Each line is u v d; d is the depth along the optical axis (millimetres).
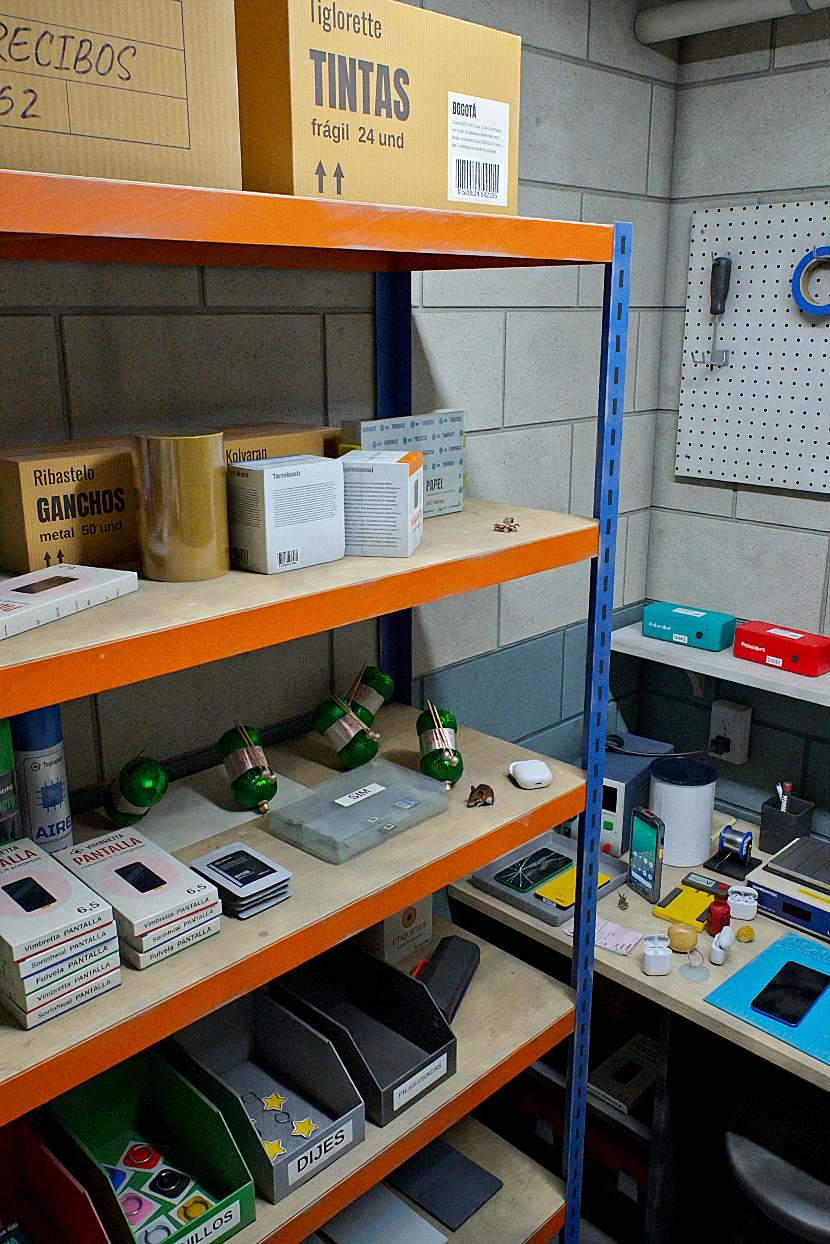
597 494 1377
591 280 1903
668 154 1993
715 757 2211
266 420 1455
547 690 2061
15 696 824
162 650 912
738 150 1918
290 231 920
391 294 1562
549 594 2003
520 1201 1647
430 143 1117
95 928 972
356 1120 1276
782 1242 2014
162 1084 1289
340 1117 1321
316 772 1474
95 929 972
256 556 1092
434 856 1247
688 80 1958
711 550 2120
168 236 838
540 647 2016
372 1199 1635
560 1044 2026
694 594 2168
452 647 1831
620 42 1829
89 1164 1132
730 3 1718
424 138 1109
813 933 1774
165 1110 1298
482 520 1369
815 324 1859
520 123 1694
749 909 1817
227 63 905
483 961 1650
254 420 1441
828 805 2050
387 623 1694
